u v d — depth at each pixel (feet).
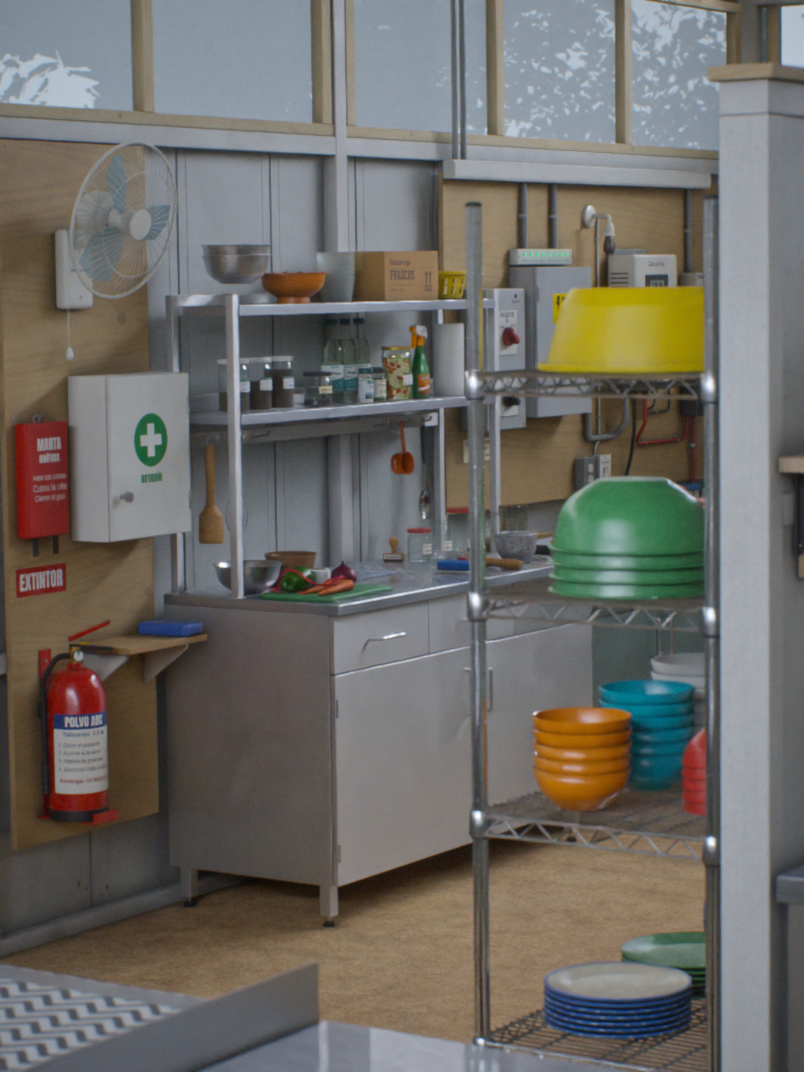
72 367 24.307
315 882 24.848
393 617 25.274
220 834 25.401
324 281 27.827
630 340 13.989
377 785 25.169
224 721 25.262
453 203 29.345
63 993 11.219
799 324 13.545
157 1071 9.954
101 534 24.190
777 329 13.315
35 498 23.736
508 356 29.705
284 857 25.016
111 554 24.859
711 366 13.498
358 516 28.503
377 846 25.210
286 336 27.326
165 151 25.624
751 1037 13.613
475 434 14.287
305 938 24.500
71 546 24.395
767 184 13.171
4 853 24.163
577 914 25.280
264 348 27.038
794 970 13.513
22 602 23.885
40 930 24.357
